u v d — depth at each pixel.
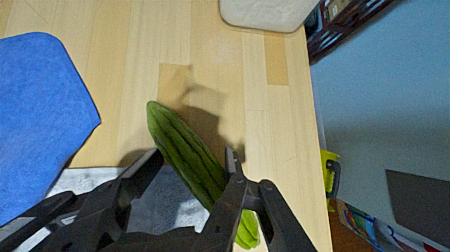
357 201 0.896
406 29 0.663
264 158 0.140
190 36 0.143
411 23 0.646
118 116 0.117
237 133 0.138
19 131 0.098
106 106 0.116
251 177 0.134
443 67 0.557
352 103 0.924
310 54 1.205
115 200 0.055
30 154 0.090
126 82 0.122
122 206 0.064
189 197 0.116
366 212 0.843
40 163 0.089
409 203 0.650
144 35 0.133
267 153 0.142
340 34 1.008
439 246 0.570
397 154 0.698
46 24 0.115
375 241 0.873
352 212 0.999
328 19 0.862
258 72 0.155
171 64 0.134
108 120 0.114
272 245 0.051
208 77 0.141
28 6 0.115
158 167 0.099
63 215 0.051
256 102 0.149
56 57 0.111
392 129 0.717
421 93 0.616
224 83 0.144
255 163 0.137
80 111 0.108
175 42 0.139
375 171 0.794
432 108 0.585
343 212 1.130
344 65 0.979
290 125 0.154
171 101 0.128
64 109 0.107
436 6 0.573
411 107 0.648
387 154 0.739
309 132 0.158
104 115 0.114
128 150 0.114
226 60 0.149
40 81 0.106
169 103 0.128
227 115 0.139
